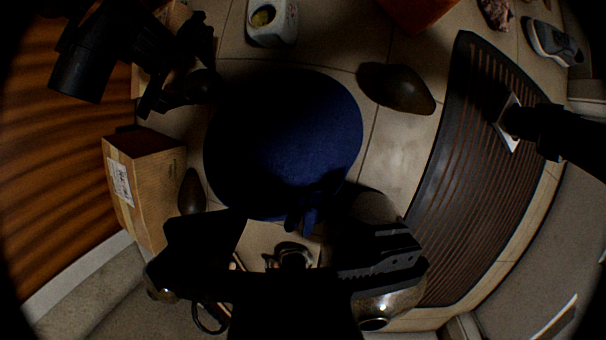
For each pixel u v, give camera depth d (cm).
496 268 28.0
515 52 13.2
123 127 30.2
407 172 26.4
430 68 20.4
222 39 24.6
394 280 8.4
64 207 14.7
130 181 21.4
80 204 19.4
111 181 24.0
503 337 15.6
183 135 32.3
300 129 13.0
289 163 13.5
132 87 24.6
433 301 34.7
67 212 15.5
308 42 22.9
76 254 16.4
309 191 15.2
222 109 15.0
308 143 13.3
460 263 29.3
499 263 27.4
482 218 25.1
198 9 22.7
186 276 7.2
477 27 14.8
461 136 22.1
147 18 8.4
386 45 20.8
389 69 17.1
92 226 22.8
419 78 16.6
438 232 28.1
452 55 18.5
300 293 5.1
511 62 14.3
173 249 7.5
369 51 21.7
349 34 21.4
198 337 32.4
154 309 33.7
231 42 24.6
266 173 13.7
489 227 25.2
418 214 27.9
